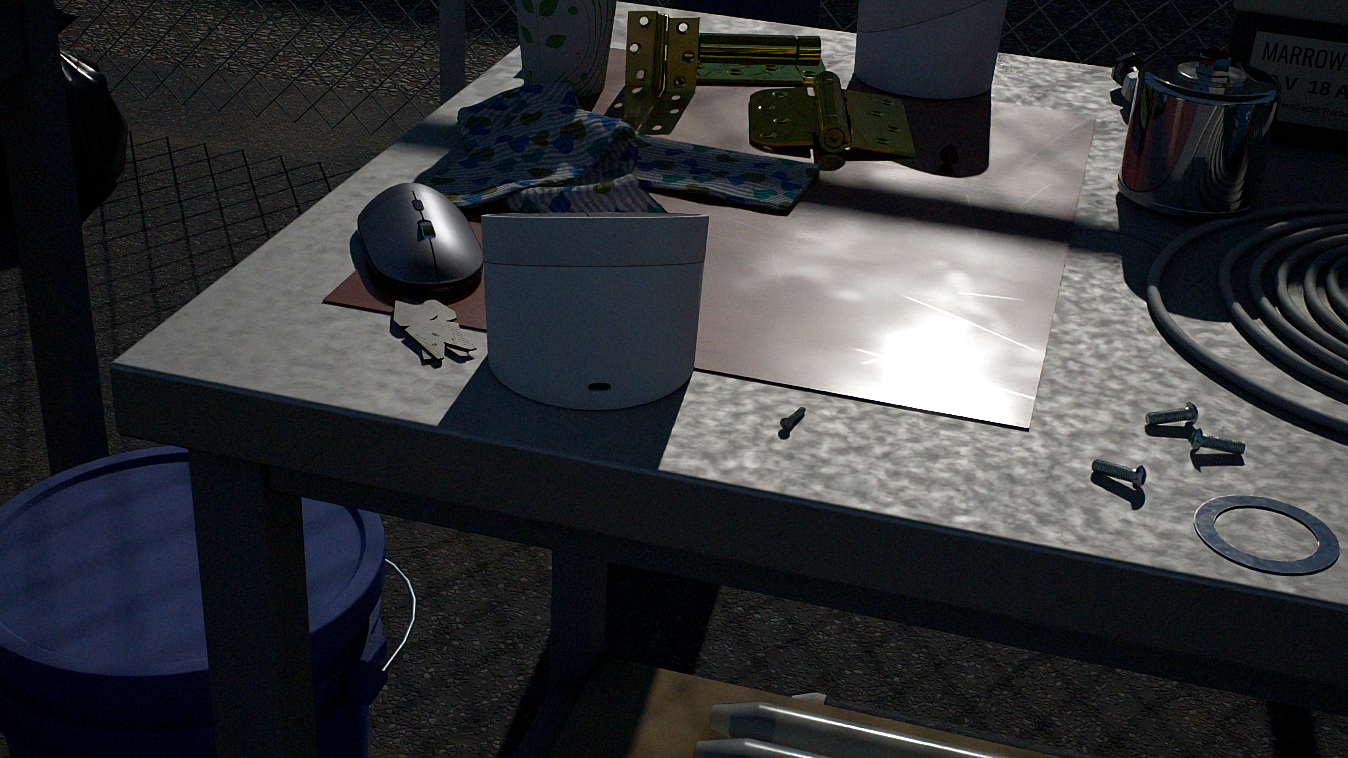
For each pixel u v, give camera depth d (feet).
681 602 6.285
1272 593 2.142
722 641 6.091
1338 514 2.310
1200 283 2.958
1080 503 2.300
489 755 5.495
